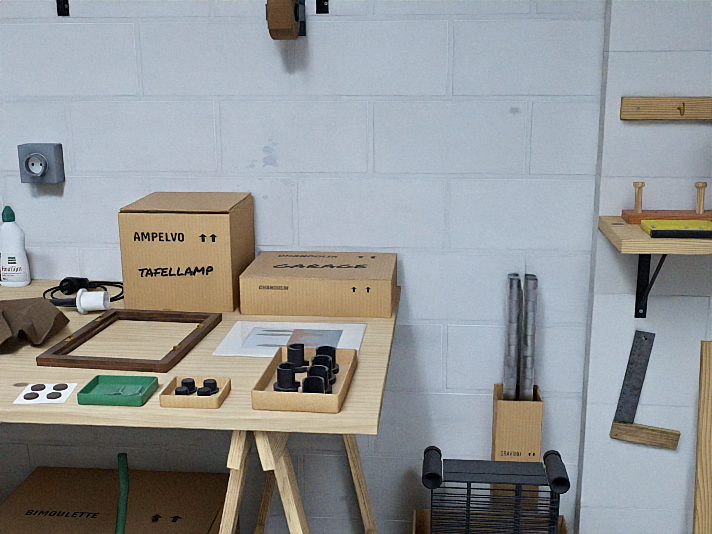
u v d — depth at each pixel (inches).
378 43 71.56
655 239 61.67
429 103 72.34
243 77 73.22
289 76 72.90
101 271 78.59
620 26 67.29
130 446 82.66
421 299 76.49
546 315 75.82
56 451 83.44
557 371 76.96
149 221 67.24
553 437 78.50
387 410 79.32
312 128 73.73
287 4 66.92
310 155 74.30
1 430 83.43
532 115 71.82
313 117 73.50
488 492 80.39
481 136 72.61
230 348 59.86
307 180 74.84
